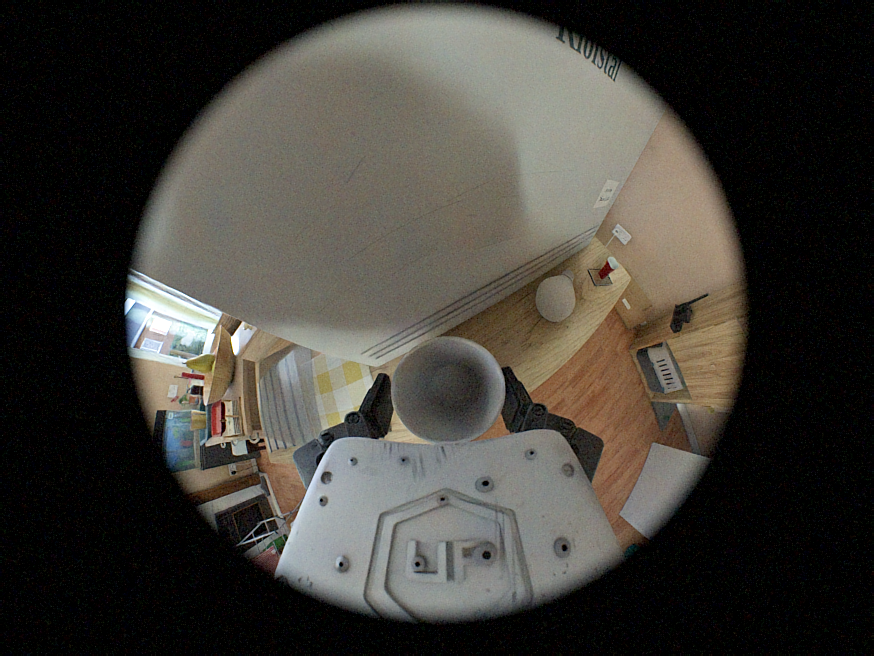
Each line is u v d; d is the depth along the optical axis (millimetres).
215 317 903
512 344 192
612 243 715
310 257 53
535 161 53
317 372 220
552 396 709
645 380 477
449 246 92
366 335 130
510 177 61
